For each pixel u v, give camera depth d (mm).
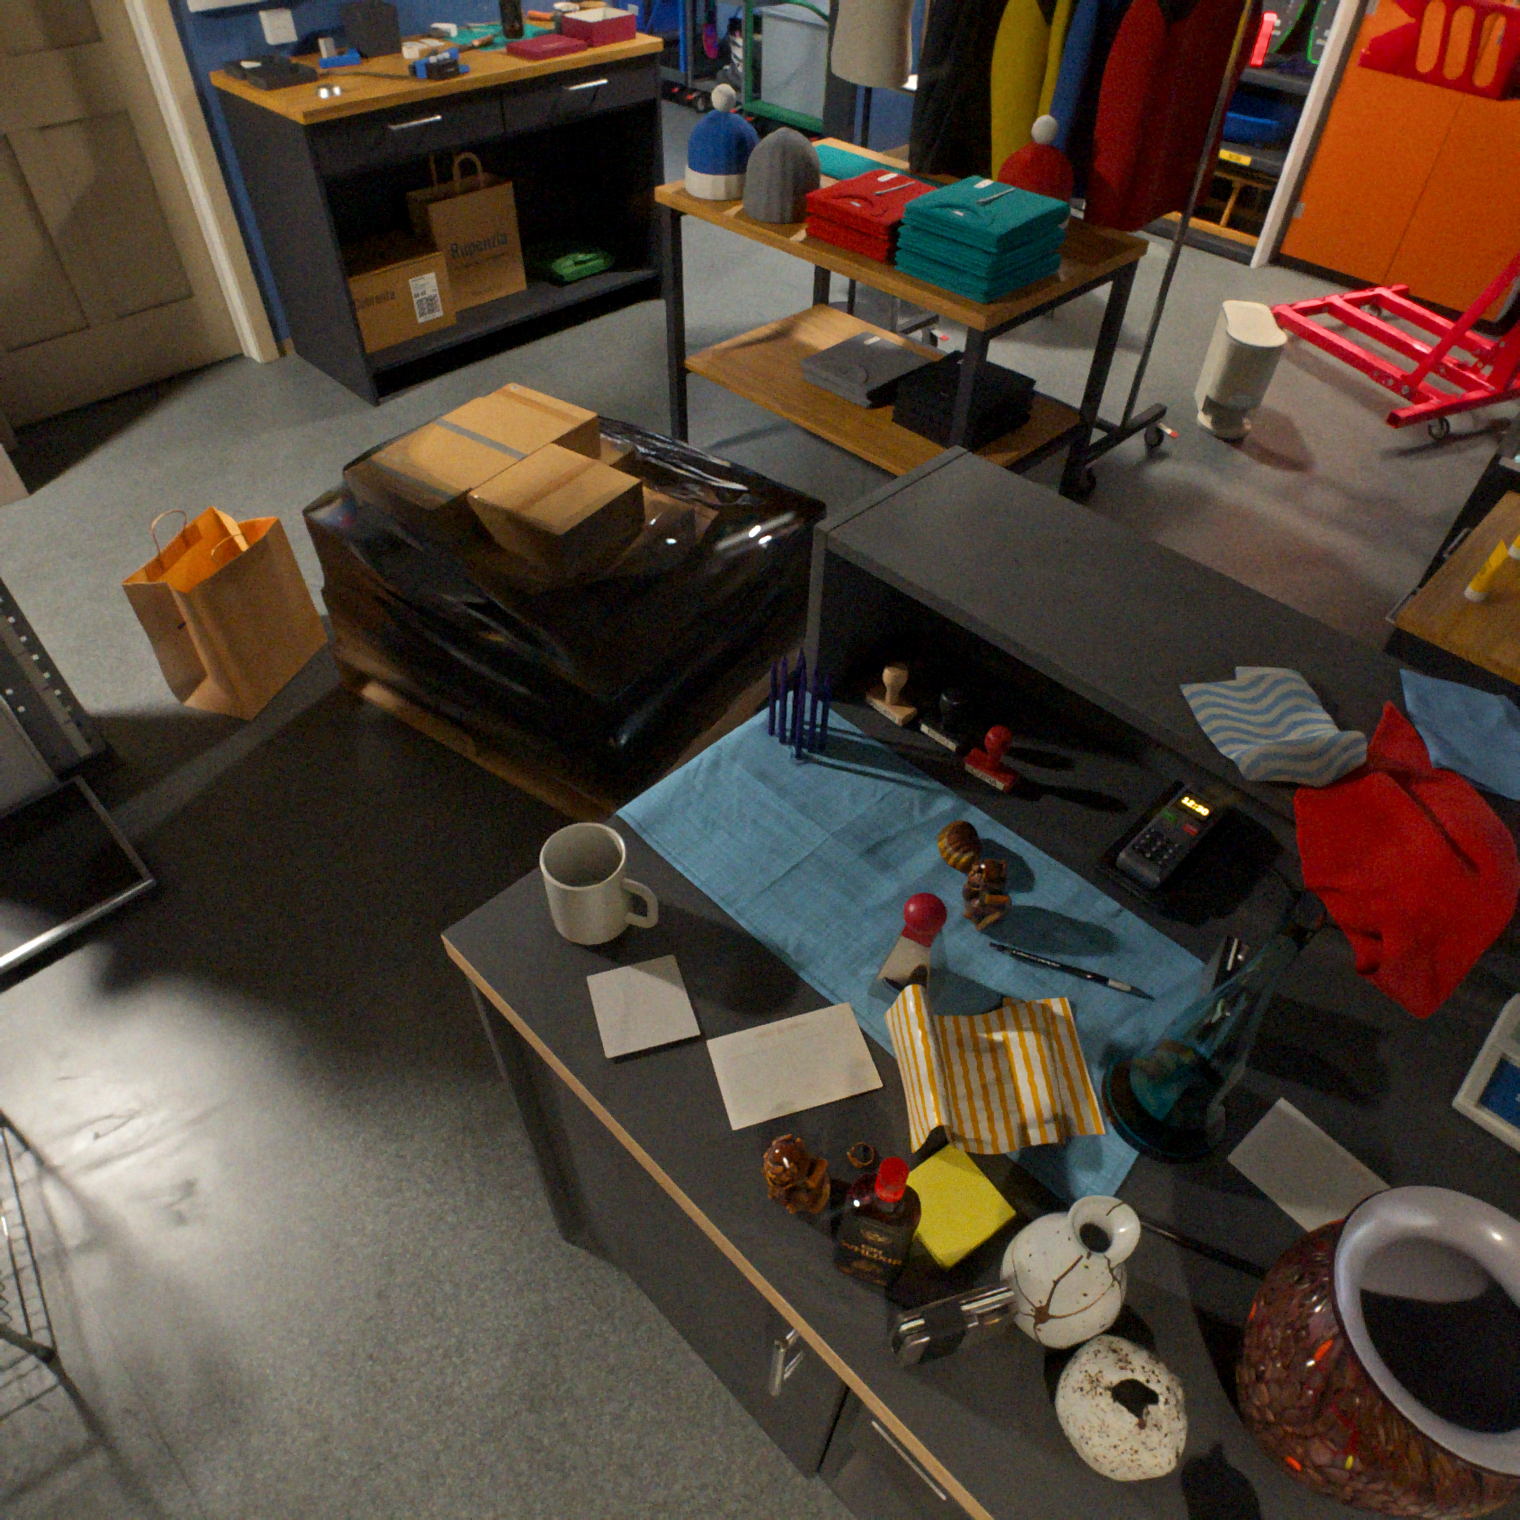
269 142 3042
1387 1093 923
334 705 2478
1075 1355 729
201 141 3167
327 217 3034
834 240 2441
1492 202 3898
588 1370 1519
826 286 3344
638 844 1099
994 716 1249
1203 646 975
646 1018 952
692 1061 929
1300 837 842
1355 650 977
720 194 2648
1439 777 845
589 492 2042
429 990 1952
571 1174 1405
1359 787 838
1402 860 793
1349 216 4270
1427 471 3382
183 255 3410
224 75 3066
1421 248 4145
